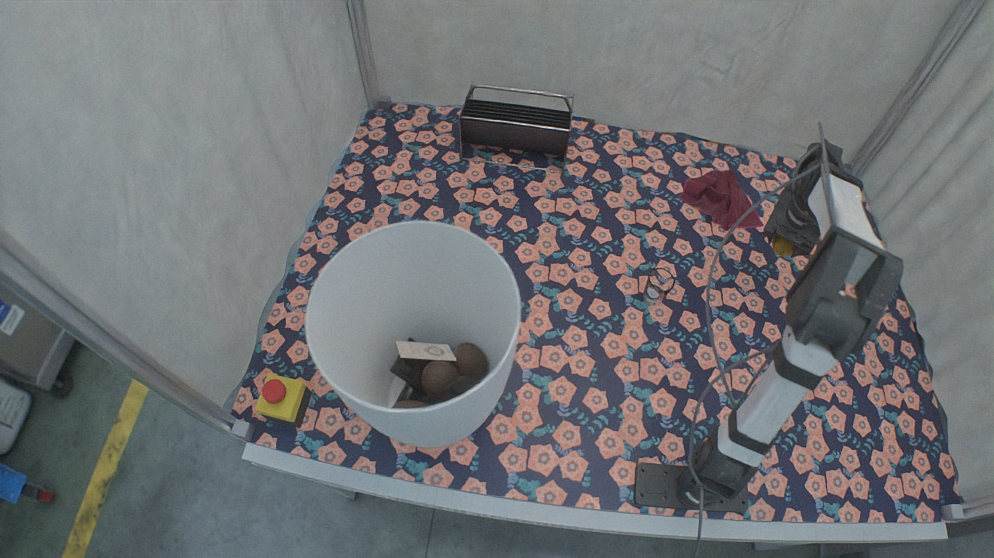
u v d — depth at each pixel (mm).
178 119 562
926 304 829
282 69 781
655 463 708
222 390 761
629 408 772
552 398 785
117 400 1558
